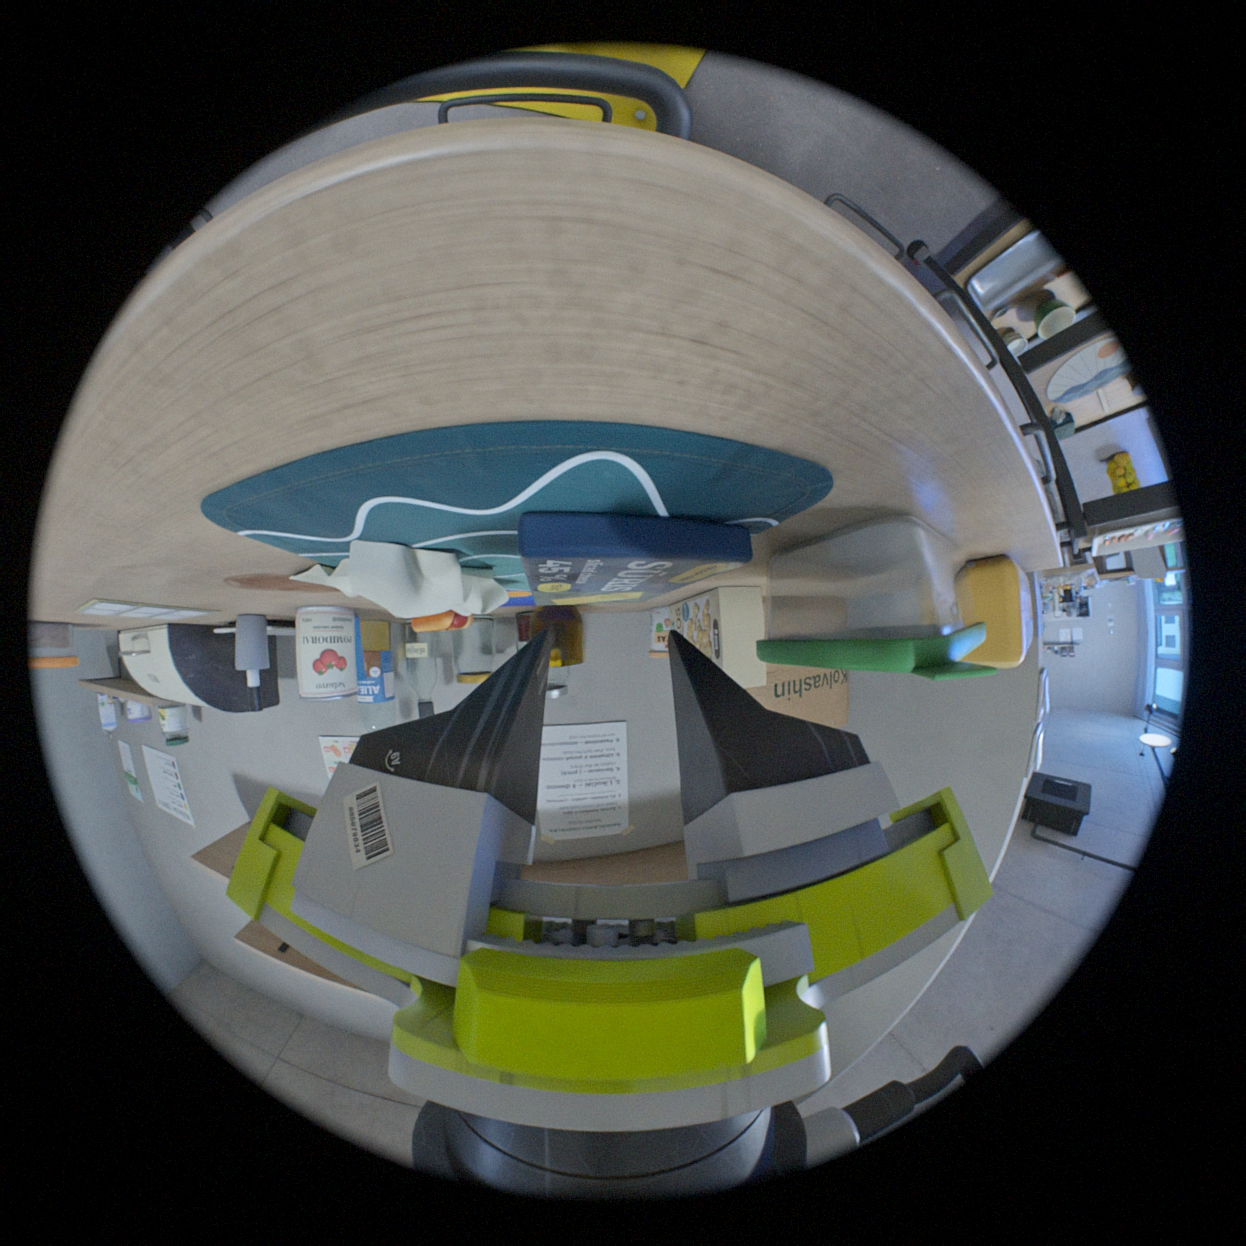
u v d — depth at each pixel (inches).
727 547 4.34
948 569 6.63
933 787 12.44
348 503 2.61
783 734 2.08
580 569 4.60
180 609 4.64
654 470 2.93
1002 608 4.61
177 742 10.25
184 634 7.50
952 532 3.87
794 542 5.68
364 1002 13.90
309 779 17.99
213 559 2.66
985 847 6.90
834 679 17.70
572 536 3.78
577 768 22.73
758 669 12.04
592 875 19.90
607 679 23.75
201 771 13.68
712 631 12.88
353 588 4.14
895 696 17.29
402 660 20.89
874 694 19.46
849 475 2.72
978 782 9.04
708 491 3.41
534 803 2.72
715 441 2.36
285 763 17.47
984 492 2.12
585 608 19.09
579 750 22.86
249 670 8.40
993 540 3.74
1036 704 6.24
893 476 2.51
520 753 2.41
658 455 2.63
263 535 2.59
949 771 11.47
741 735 2.12
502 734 2.16
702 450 2.52
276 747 17.38
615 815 23.00
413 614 4.97
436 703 21.22
